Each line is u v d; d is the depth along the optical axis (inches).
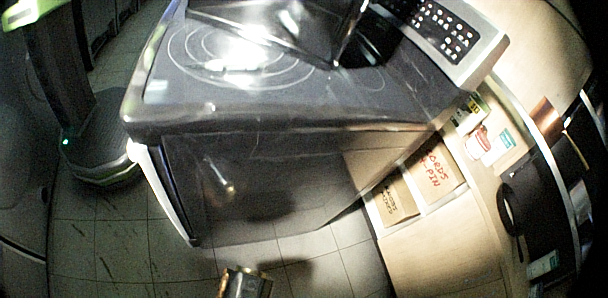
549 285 10.52
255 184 17.49
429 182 34.51
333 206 30.19
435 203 36.10
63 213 28.64
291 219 30.17
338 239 45.92
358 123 13.84
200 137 11.08
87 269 25.22
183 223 22.51
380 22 21.10
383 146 17.87
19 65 15.95
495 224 19.74
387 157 20.29
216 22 15.68
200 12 15.46
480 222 21.85
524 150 21.36
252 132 11.98
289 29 14.35
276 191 19.83
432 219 30.54
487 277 18.50
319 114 12.48
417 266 32.36
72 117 27.48
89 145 30.59
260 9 13.88
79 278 23.18
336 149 16.02
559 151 14.90
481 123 29.69
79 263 24.97
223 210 20.81
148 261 31.83
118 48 63.93
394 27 19.21
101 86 51.22
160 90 10.31
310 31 13.91
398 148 19.13
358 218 50.58
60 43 18.56
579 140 10.09
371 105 14.95
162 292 29.34
